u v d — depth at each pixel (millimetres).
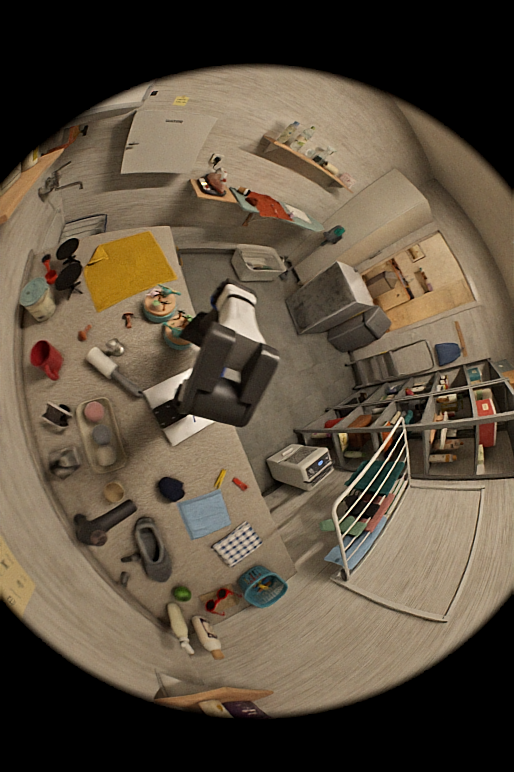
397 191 834
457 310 1229
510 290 512
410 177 708
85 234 727
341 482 1359
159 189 778
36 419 340
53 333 395
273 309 2083
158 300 534
